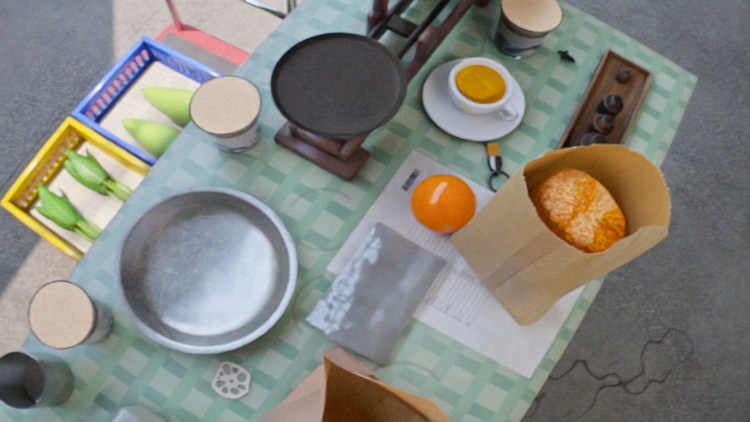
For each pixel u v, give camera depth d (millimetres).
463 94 780
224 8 1773
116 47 1716
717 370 1508
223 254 756
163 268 746
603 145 500
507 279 634
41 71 1682
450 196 714
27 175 1298
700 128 1740
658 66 885
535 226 472
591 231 484
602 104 821
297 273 756
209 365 715
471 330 745
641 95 843
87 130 1337
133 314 694
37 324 619
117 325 722
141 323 692
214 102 713
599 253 449
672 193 1664
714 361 1516
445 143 820
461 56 864
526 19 775
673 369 1505
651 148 838
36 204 1377
